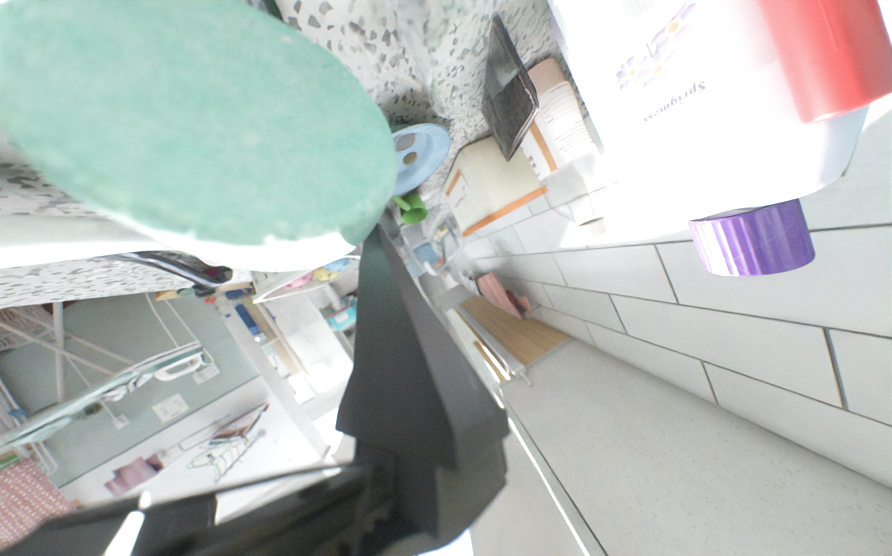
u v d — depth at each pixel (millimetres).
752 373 218
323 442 1568
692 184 121
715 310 223
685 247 219
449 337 57
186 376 1336
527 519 1100
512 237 567
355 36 97
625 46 106
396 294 57
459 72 152
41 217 80
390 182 57
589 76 110
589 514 246
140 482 1063
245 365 1387
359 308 72
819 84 66
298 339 3443
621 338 381
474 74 162
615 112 134
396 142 184
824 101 67
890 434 147
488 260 858
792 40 67
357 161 51
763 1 68
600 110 142
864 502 161
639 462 265
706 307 229
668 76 106
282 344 1790
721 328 225
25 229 75
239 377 1384
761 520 182
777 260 110
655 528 211
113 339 1267
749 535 179
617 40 90
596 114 147
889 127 100
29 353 1201
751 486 202
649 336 321
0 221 71
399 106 154
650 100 117
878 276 124
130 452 1300
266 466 1427
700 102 102
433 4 101
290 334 3425
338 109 52
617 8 85
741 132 96
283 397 1464
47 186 86
